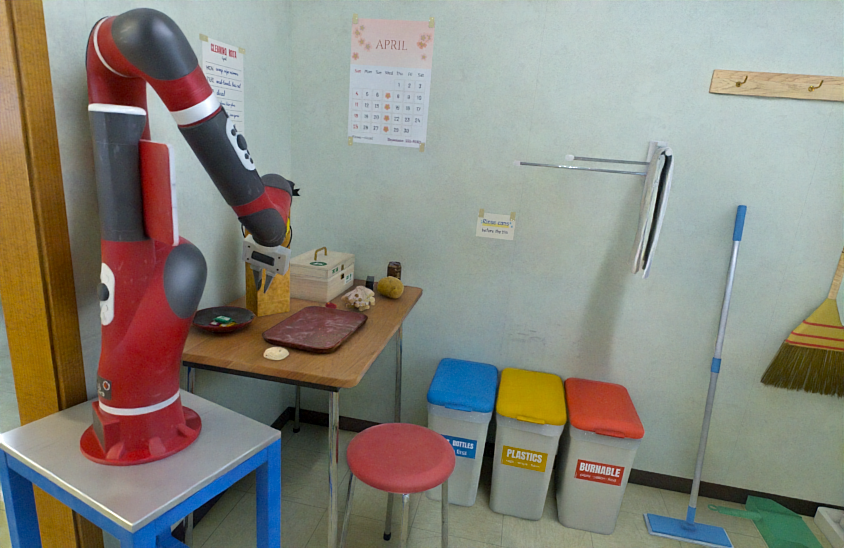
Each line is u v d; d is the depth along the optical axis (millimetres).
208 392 1646
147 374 918
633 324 1909
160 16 857
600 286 1896
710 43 1631
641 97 1708
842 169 1651
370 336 1471
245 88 1625
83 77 1041
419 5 1767
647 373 1947
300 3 1841
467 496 1837
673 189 1763
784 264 1756
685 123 1703
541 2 1693
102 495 842
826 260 1728
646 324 1900
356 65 1857
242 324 1384
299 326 1484
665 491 2037
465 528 1751
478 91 1802
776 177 1693
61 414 1055
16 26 886
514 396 1772
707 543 1765
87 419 1045
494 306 1995
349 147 1942
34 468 907
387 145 1913
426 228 1966
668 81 1681
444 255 1980
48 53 949
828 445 1886
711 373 1768
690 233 1789
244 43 1586
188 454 963
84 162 1070
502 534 1739
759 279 1784
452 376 1883
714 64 1644
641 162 1662
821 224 1703
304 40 1872
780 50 1600
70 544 1186
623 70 1698
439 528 1741
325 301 1723
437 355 2095
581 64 1717
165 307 911
